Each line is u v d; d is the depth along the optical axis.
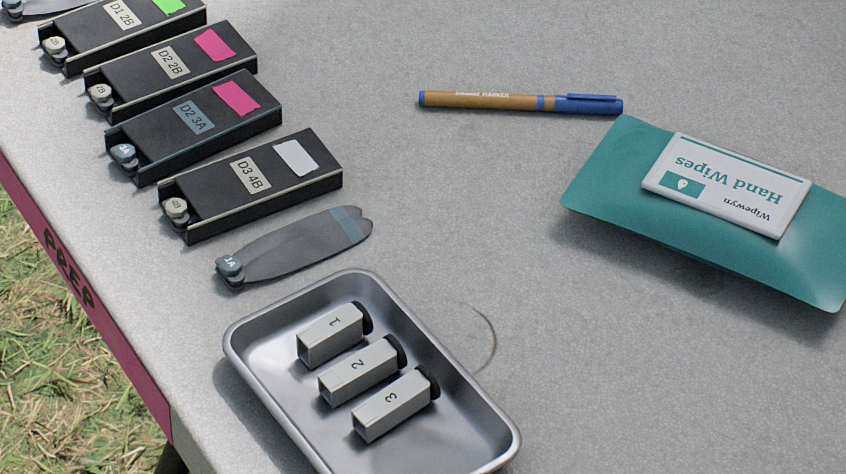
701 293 1.180
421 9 1.389
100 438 2.024
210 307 1.171
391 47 1.357
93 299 1.193
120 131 1.271
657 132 1.240
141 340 1.151
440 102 1.302
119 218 1.229
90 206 1.237
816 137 1.286
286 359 1.133
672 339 1.151
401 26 1.375
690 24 1.376
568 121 1.298
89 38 1.338
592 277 1.189
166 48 1.329
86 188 1.250
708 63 1.343
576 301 1.174
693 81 1.329
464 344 1.148
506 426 1.076
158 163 1.243
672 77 1.332
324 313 1.159
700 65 1.342
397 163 1.267
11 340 2.127
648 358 1.140
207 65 1.316
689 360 1.139
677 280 1.188
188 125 1.269
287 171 1.236
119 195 1.245
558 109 1.298
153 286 1.184
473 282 1.186
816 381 1.128
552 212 1.232
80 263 1.201
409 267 1.196
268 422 1.104
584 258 1.202
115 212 1.233
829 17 1.381
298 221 1.215
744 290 1.182
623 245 1.210
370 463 1.076
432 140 1.284
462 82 1.328
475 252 1.205
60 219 1.228
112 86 1.315
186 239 1.206
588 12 1.386
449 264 1.198
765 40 1.362
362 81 1.329
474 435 1.091
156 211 1.233
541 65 1.342
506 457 1.058
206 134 1.263
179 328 1.158
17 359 2.106
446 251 1.206
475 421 1.095
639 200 1.189
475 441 1.087
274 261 1.189
